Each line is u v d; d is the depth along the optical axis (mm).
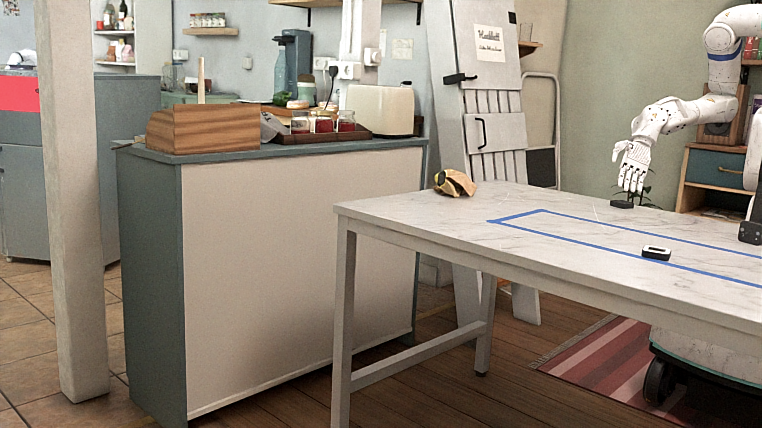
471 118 2472
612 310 1156
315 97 3601
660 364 2084
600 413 2103
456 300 2590
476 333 2220
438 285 3275
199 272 1758
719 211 3076
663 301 1077
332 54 3607
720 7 3146
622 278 1159
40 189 3148
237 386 1937
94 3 5067
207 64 4533
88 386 2009
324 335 2177
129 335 1976
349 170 2112
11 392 2037
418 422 1995
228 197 1781
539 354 2533
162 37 4736
